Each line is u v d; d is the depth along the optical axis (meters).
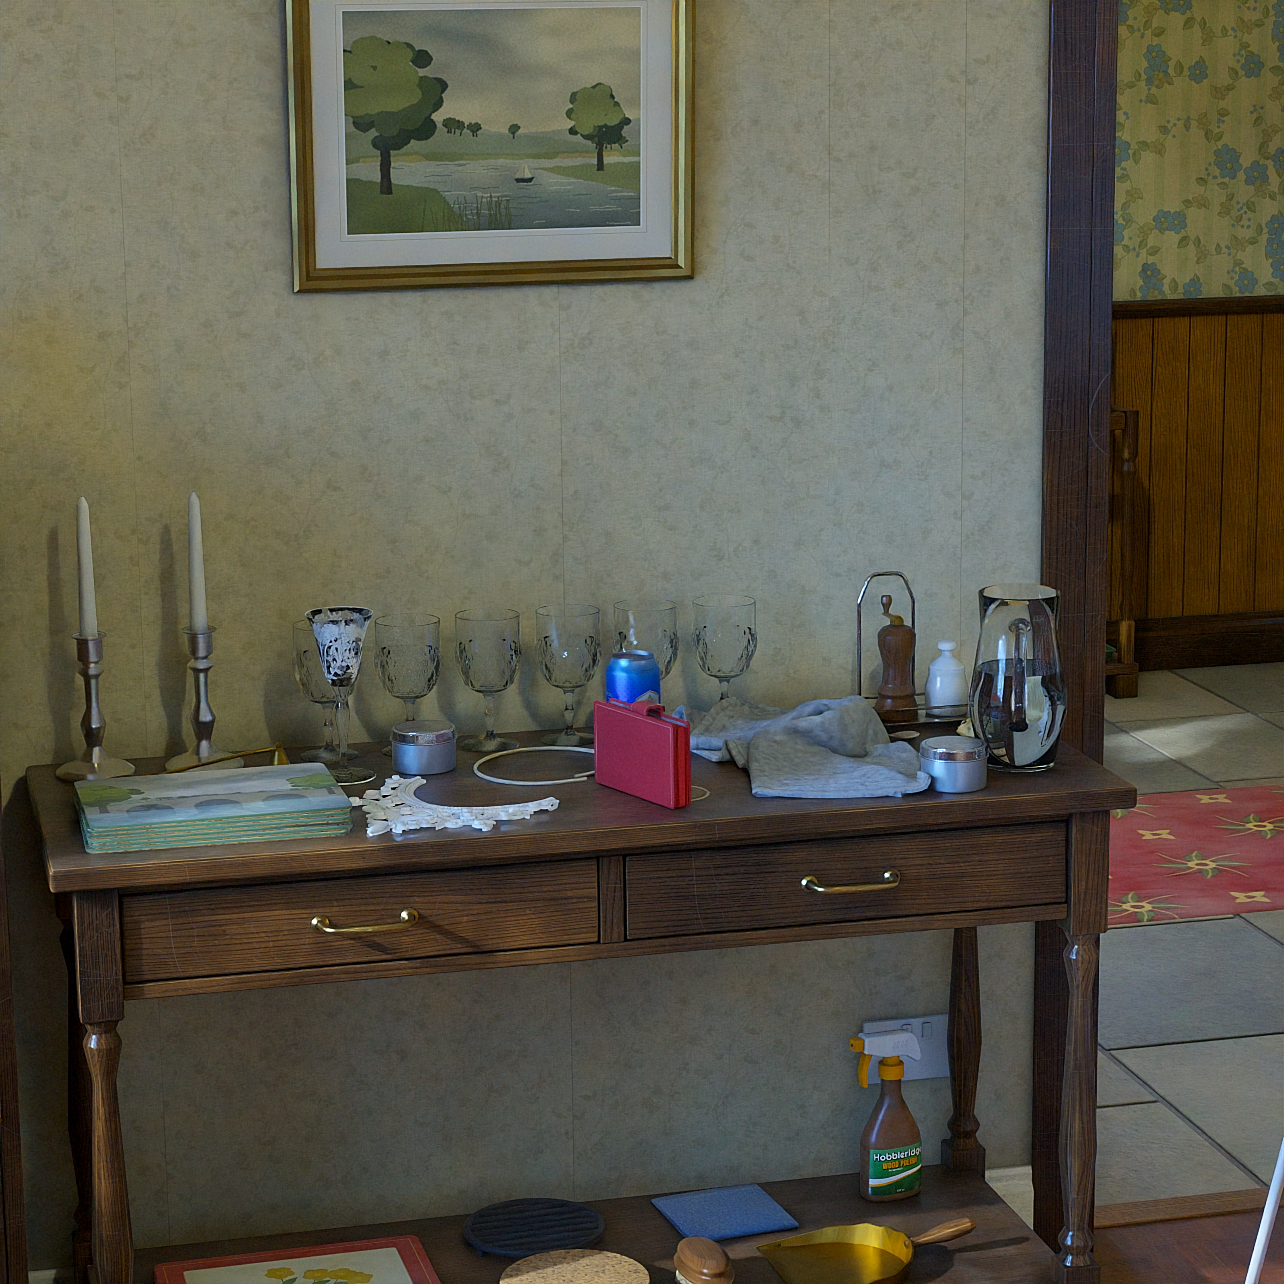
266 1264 3.817
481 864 3.465
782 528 3.974
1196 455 7.794
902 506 4.007
